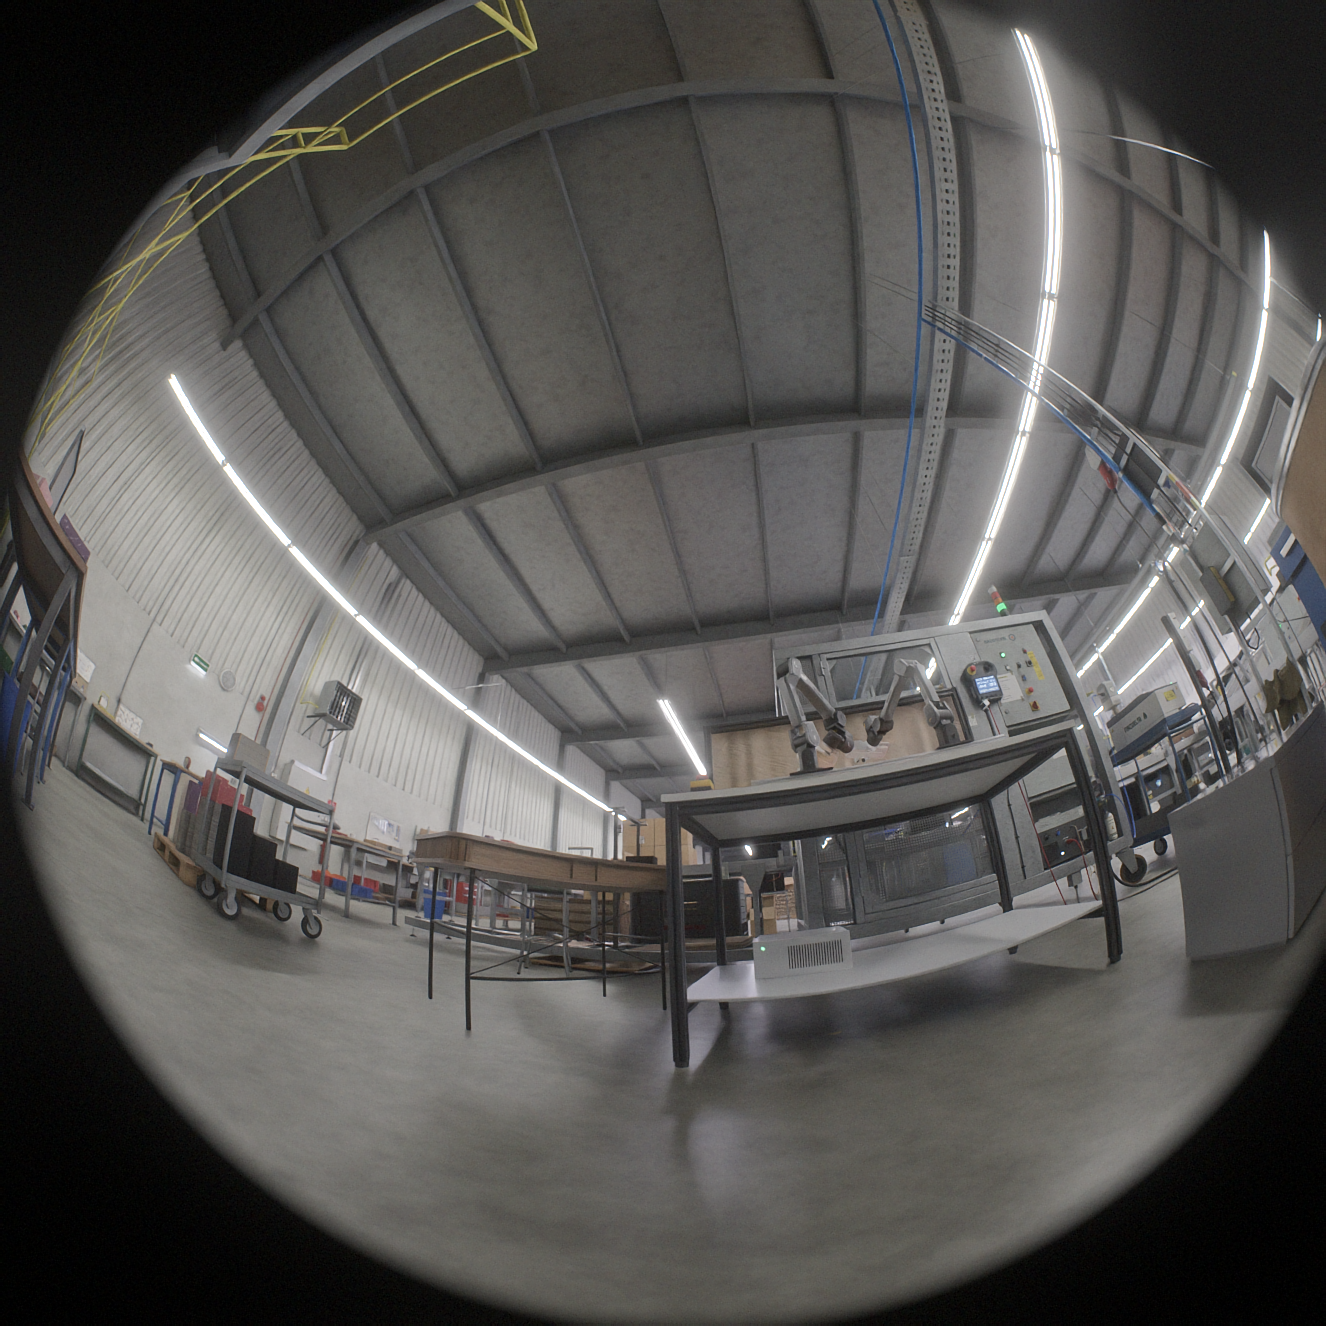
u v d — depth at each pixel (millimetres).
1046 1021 535
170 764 1646
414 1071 503
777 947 1292
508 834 10440
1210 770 3518
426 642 8657
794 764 2226
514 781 11424
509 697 11999
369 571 6995
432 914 1381
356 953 1498
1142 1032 229
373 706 6797
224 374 2906
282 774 4385
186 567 2943
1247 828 287
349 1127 181
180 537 2771
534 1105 507
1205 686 1400
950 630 2645
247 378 3408
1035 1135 158
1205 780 3564
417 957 1939
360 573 6740
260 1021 339
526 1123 420
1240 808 326
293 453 4860
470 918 1169
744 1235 134
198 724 3008
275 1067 214
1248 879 232
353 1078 348
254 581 4256
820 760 1515
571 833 14228
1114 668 11380
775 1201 209
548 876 1431
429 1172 165
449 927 1233
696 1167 323
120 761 1529
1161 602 8541
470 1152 263
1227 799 376
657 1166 325
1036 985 809
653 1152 373
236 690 3801
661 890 1880
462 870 1442
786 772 2201
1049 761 2005
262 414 3964
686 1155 364
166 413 1994
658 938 1749
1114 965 613
